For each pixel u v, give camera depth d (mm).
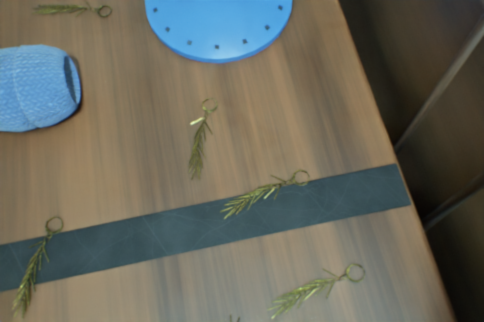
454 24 327
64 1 448
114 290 341
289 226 355
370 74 503
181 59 419
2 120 352
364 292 337
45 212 365
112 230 357
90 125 395
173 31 416
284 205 362
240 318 332
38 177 377
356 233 354
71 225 361
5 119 351
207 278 343
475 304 377
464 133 342
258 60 417
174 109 399
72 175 377
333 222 358
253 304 335
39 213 365
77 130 393
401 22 407
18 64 348
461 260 386
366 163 376
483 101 311
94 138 390
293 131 389
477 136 327
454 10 324
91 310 336
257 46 414
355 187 367
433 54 364
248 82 409
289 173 374
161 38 421
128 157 383
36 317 335
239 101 401
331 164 376
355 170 374
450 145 366
